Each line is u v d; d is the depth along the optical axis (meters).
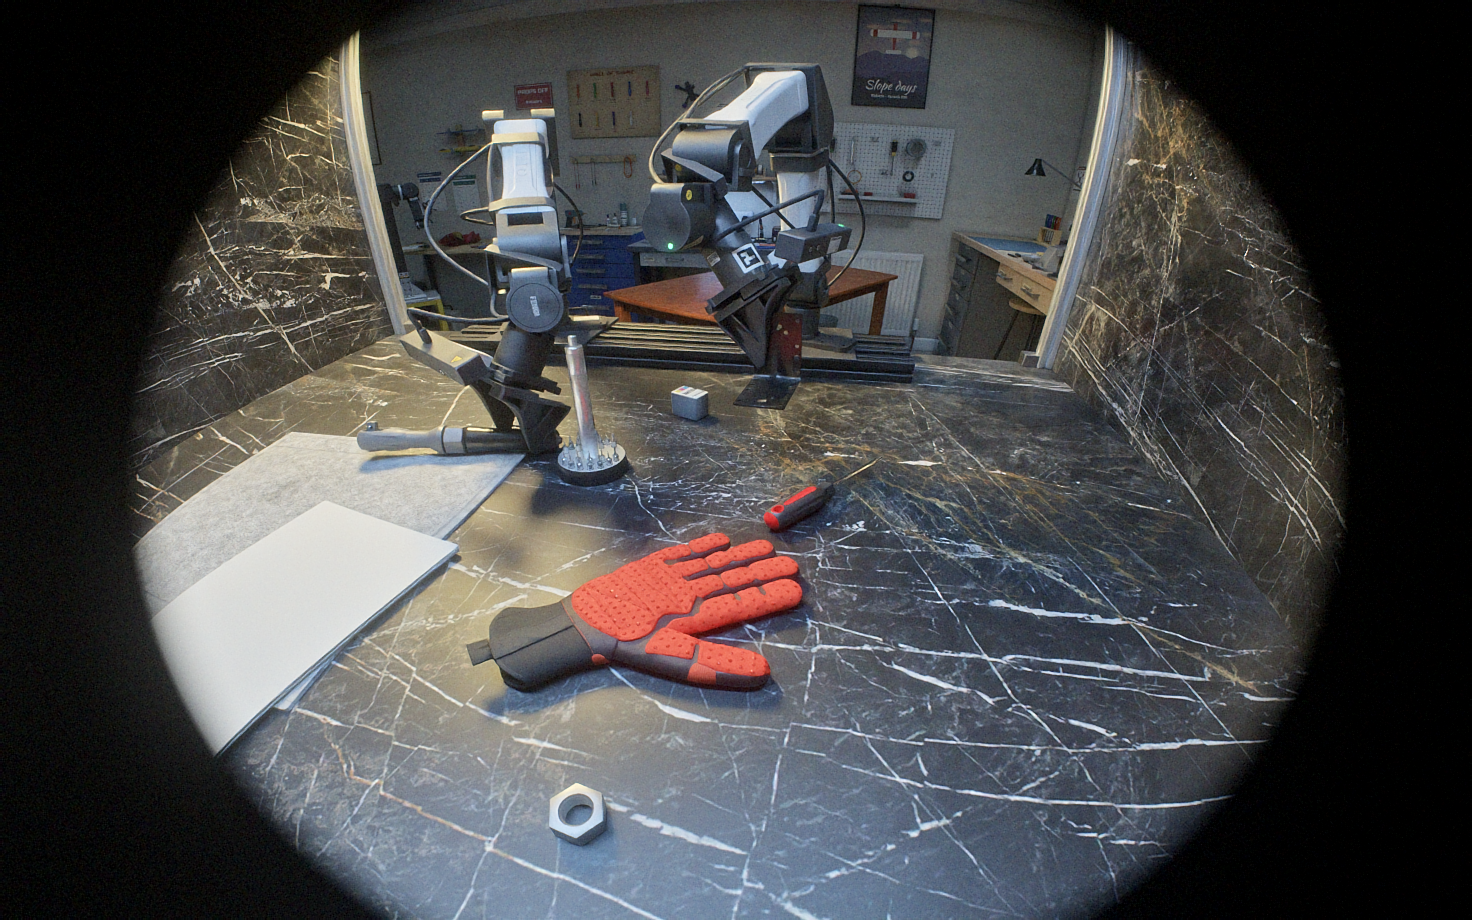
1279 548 0.433
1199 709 0.343
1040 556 0.504
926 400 0.839
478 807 0.290
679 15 2.790
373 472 0.614
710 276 2.405
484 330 1.024
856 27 2.721
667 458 0.663
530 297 0.516
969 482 0.623
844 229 0.552
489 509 0.560
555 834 0.276
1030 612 0.439
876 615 0.437
